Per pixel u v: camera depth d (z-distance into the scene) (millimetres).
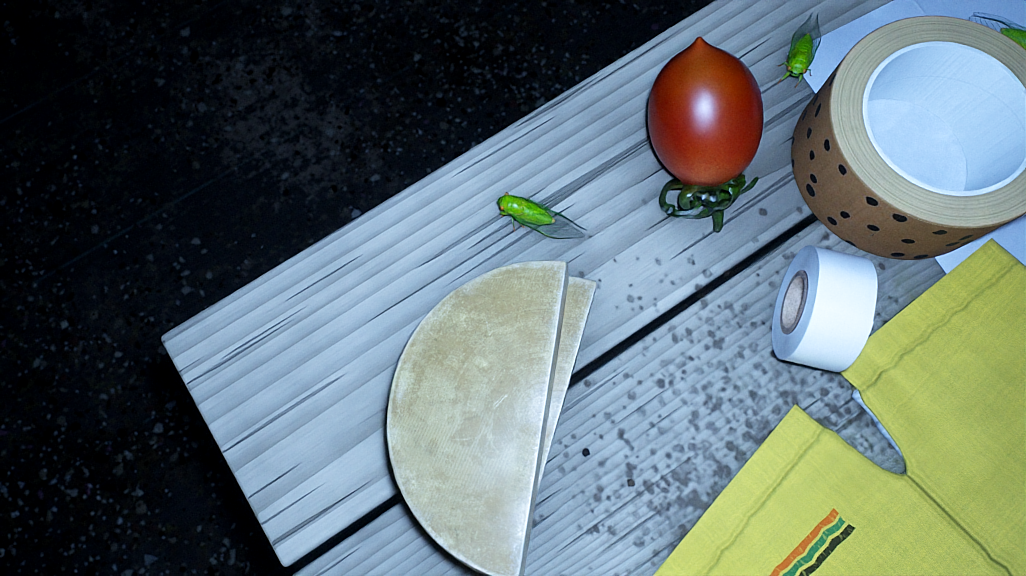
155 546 1032
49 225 1169
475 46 1249
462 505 280
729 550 321
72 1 1284
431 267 367
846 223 352
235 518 1041
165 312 1127
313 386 351
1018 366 341
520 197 363
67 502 1048
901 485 328
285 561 329
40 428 1082
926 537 322
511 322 303
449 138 1202
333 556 330
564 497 335
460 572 327
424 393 296
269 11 1273
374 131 1207
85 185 1187
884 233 340
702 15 405
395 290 364
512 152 384
